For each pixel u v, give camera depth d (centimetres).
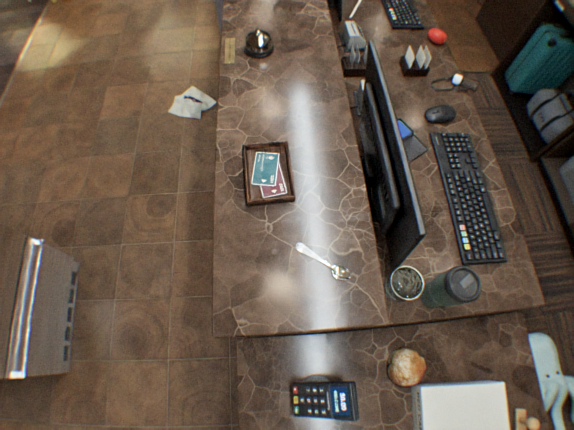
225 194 69.3
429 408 72.4
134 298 166.1
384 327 86.9
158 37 248.4
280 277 62.2
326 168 72.1
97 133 209.2
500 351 83.9
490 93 228.5
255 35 82.6
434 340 85.3
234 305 60.0
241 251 64.2
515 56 215.4
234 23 92.3
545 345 143.1
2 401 142.0
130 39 247.9
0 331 105.9
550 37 176.8
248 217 67.2
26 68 237.0
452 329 86.5
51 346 133.9
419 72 109.3
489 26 247.5
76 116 215.3
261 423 77.0
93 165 198.9
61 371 137.9
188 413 144.6
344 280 62.1
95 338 157.2
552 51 180.6
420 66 107.9
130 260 174.4
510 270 83.2
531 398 78.6
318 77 83.4
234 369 153.2
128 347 156.0
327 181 70.8
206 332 160.0
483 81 233.4
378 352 84.1
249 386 80.5
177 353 155.6
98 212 185.8
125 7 266.5
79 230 181.0
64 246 176.9
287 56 86.5
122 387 148.3
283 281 61.9
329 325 58.7
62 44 247.7
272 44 85.1
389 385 80.8
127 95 222.8
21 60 241.3
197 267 173.5
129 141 206.4
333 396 69.1
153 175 196.2
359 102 103.9
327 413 68.8
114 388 147.9
